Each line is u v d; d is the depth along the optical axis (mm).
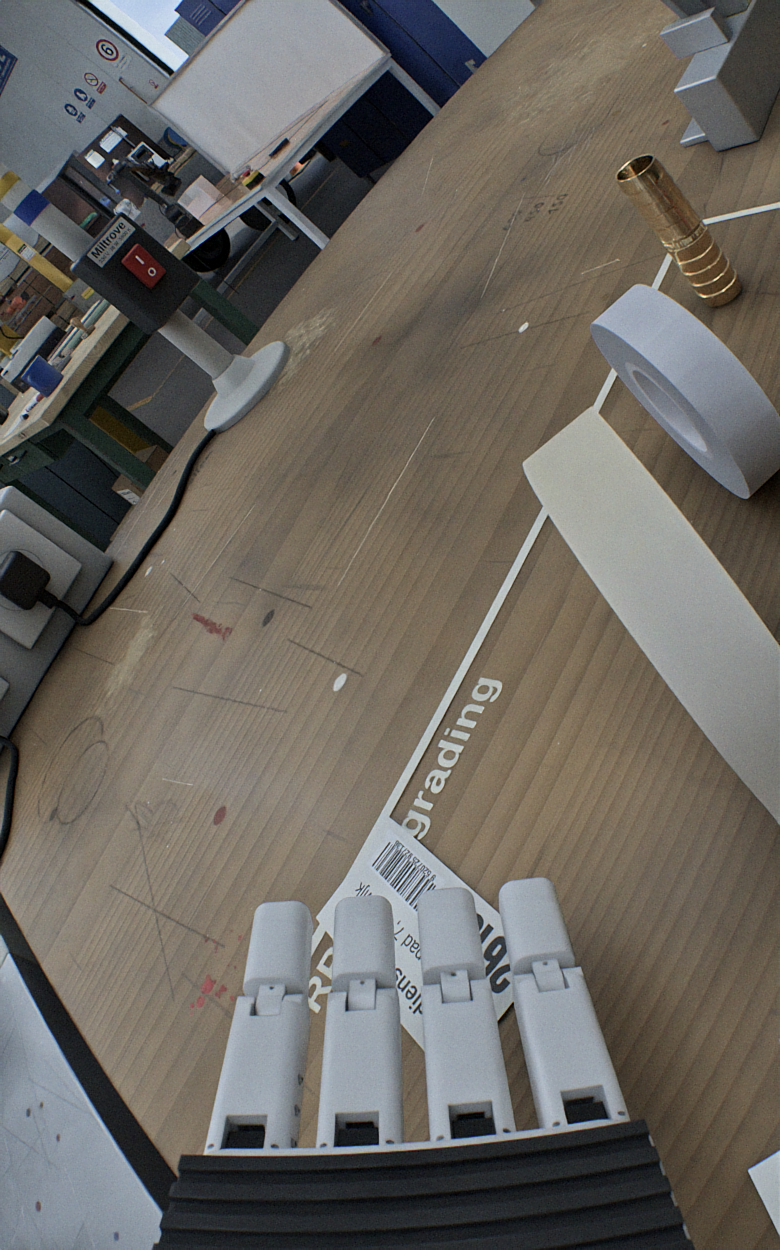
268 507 530
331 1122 133
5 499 649
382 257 683
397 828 286
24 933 450
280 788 351
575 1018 154
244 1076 146
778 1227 130
